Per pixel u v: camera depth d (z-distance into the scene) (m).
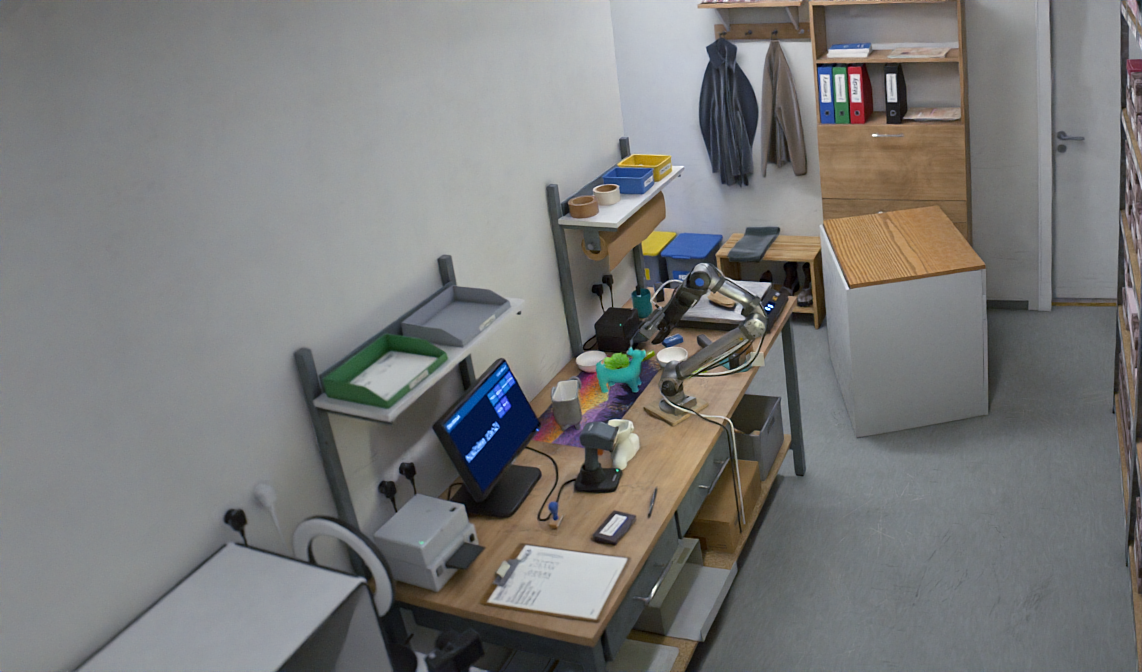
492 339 2.645
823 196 4.810
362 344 2.041
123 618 1.397
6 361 1.251
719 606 2.653
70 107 1.386
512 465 2.436
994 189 4.891
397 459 2.172
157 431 1.505
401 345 2.091
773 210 5.201
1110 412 3.905
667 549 2.259
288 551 1.753
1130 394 3.133
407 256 2.289
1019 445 3.730
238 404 1.699
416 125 2.358
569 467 2.459
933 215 4.467
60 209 1.358
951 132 4.595
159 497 1.492
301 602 1.465
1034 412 3.969
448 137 2.496
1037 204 4.853
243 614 1.430
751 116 5.099
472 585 1.969
